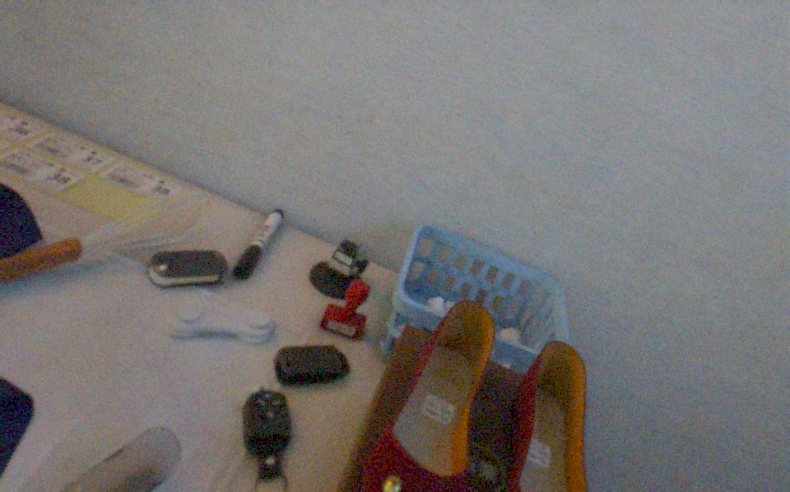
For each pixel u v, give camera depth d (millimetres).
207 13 831
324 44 849
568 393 631
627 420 966
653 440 975
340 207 883
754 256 944
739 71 901
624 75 889
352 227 888
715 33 891
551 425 603
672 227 927
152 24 827
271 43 843
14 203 657
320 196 878
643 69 890
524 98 882
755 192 930
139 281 660
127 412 533
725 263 942
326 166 873
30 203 685
